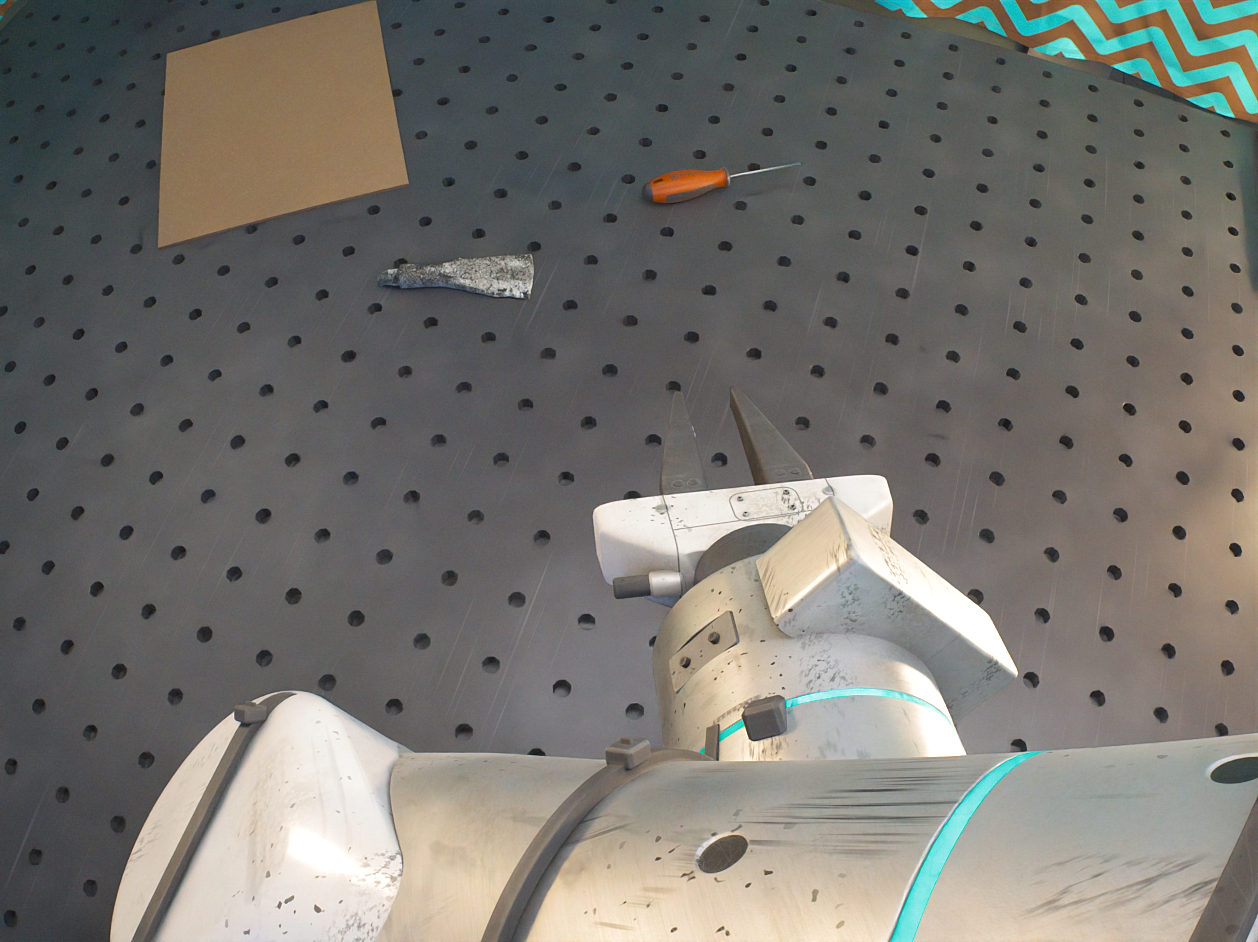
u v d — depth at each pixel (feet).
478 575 2.341
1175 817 0.334
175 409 2.563
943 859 0.382
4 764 2.102
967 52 3.223
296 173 2.946
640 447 2.498
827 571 1.018
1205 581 2.309
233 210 2.881
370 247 2.811
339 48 3.230
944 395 2.565
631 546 1.384
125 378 2.613
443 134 3.024
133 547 2.373
